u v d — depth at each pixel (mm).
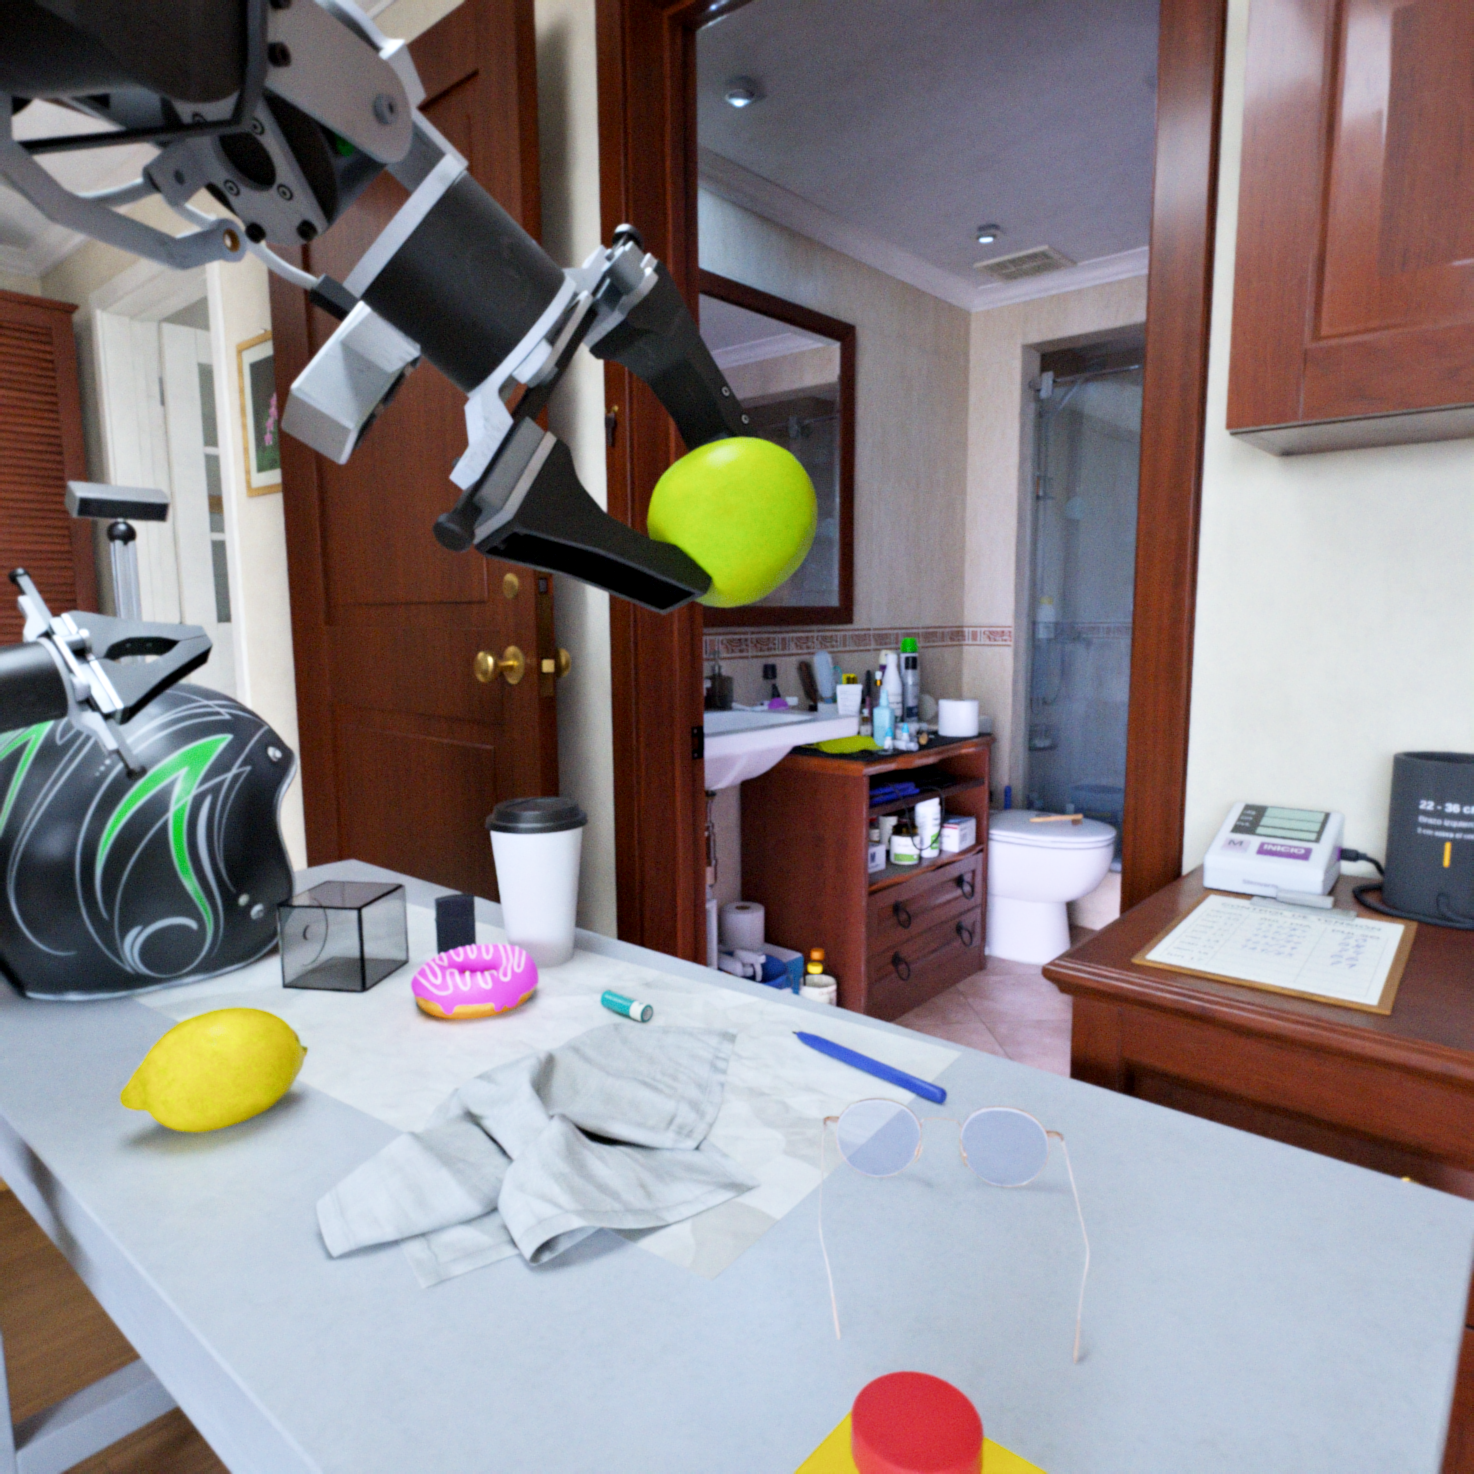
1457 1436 625
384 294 321
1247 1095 683
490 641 1679
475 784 1764
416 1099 660
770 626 2748
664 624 1702
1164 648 1091
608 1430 392
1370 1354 430
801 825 2559
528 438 336
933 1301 464
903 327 3129
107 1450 1288
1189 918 836
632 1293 471
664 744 1725
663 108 1606
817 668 2930
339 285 380
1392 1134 627
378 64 295
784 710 2470
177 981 855
